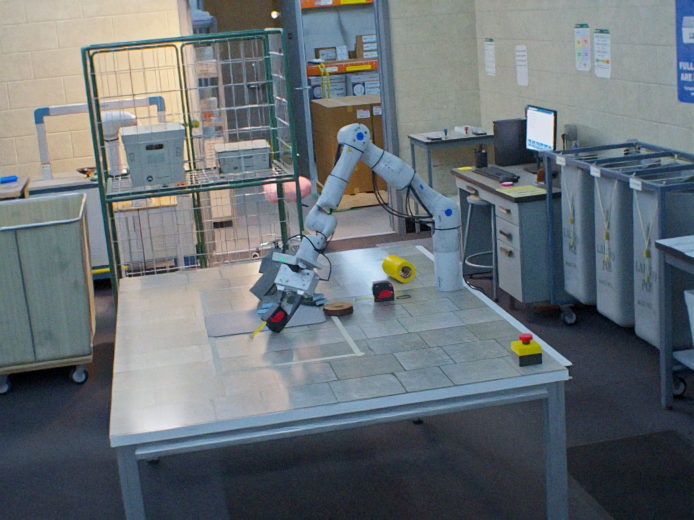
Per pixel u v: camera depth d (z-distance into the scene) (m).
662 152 5.417
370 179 9.904
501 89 8.043
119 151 6.933
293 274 3.541
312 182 11.611
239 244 8.787
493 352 3.127
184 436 2.763
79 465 4.605
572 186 5.628
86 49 5.464
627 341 5.614
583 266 5.554
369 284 4.002
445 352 3.163
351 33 14.047
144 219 7.546
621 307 5.173
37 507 4.226
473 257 7.104
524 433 4.556
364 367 3.092
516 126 6.861
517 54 7.616
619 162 5.472
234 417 2.789
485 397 2.925
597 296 5.430
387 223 9.129
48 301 5.458
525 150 6.907
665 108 5.591
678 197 4.640
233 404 2.883
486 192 6.373
